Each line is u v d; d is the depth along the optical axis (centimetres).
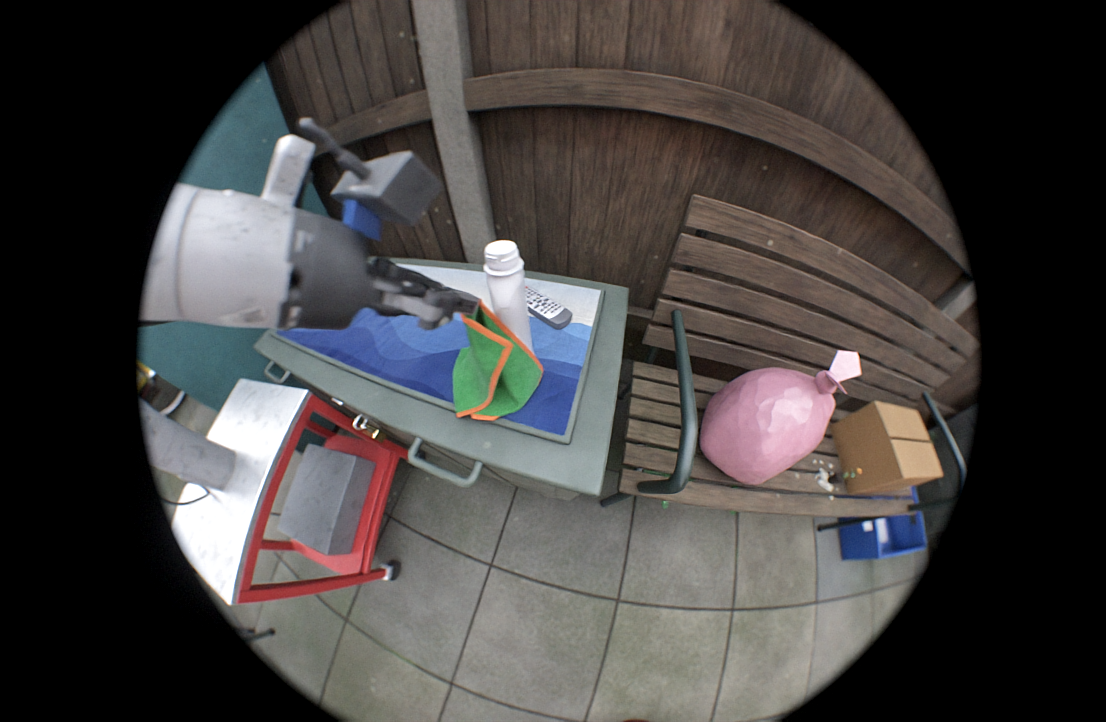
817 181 30.8
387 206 8.9
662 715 31.6
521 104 35.1
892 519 52.4
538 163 48.5
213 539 15.8
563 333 46.7
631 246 59.8
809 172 30.5
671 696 35.7
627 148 41.3
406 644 44.4
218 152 20.5
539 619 54.3
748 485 43.8
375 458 64.2
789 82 19.9
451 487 79.5
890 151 17.4
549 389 38.8
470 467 70.3
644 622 52.8
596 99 32.1
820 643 34.2
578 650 48.1
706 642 45.9
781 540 63.4
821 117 21.6
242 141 25.1
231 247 5.2
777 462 31.6
